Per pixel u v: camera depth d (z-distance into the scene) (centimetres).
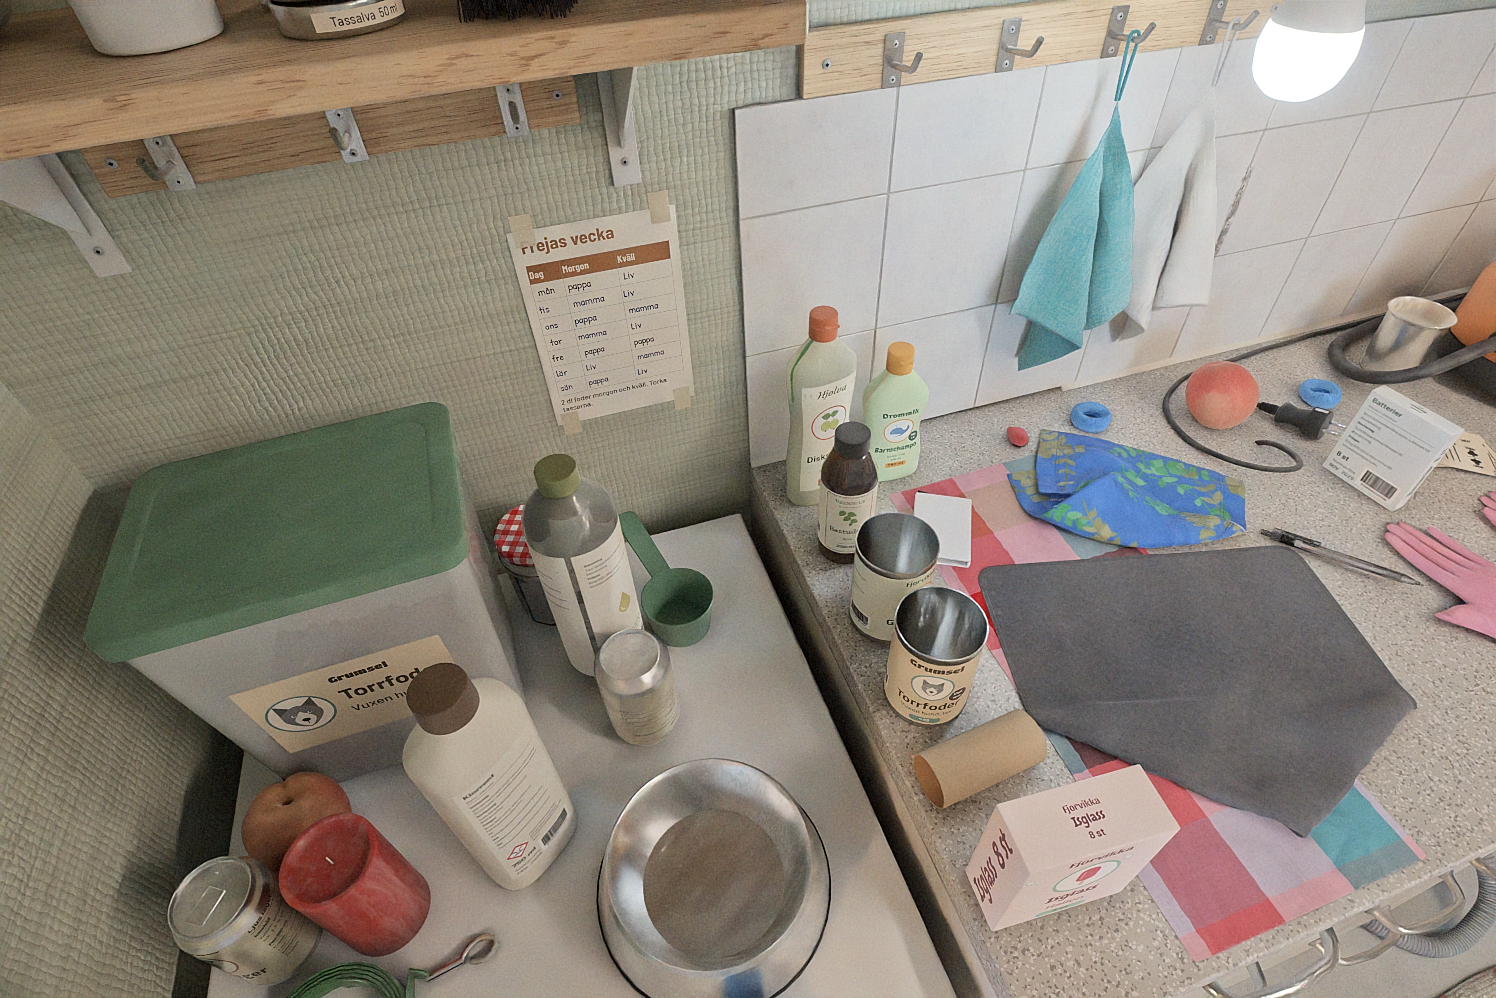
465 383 72.2
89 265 55.7
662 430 83.6
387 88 34.1
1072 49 66.7
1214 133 72.0
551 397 75.9
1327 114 81.3
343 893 51.0
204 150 52.0
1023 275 83.5
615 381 77.0
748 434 87.3
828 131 65.7
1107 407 95.2
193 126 32.7
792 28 37.7
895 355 76.2
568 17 36.5
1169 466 86.8
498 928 59.7
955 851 57.8
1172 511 80.9
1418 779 60.0
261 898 52.1
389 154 57.1
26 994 47.4
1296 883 54.9
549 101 56.8
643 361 76.4
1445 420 74.5
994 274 82.1
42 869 51.3
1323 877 55.1
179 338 61.2
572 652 70.7
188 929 50.0
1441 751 61.6
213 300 60.1
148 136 32.5
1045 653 69.8
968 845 58.1
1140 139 76.1
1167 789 60.4
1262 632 70.4
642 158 63.2
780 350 80.2
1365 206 93.0
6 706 51.9
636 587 83.9
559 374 74.4
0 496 56.1
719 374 80.9
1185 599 73.4
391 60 33.4
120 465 66.8
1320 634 70.0
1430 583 73.8
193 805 70.1
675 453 86.4
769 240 71.0
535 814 57.3
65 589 60.6
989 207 76.1
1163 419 93.1
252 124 51.8
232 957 51.3
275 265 59.9
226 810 75.2
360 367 67.8
